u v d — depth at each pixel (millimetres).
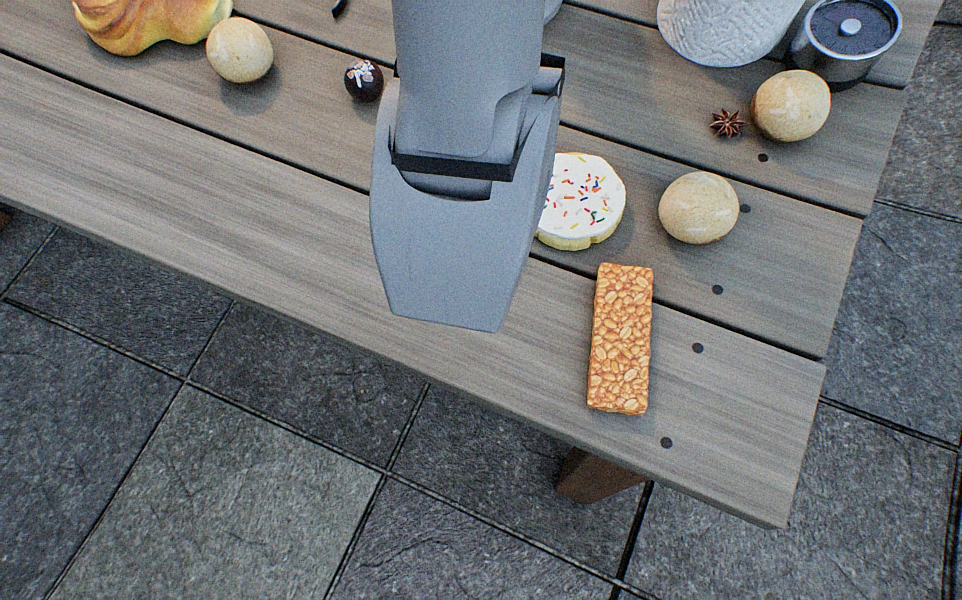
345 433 1249
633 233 531
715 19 540
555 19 617
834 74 547
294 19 636
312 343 1320
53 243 1441
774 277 510
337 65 613
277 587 1157
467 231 297
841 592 1107
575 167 535
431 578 1146
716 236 493
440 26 244
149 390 1305
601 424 476
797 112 512
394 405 1263
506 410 490
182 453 1255
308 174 571
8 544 1216
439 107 270
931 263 1306
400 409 1259
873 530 1138
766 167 545
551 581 1133
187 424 1275
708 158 552
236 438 1259
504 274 301
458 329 509
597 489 918
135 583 1175
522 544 1158
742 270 513
